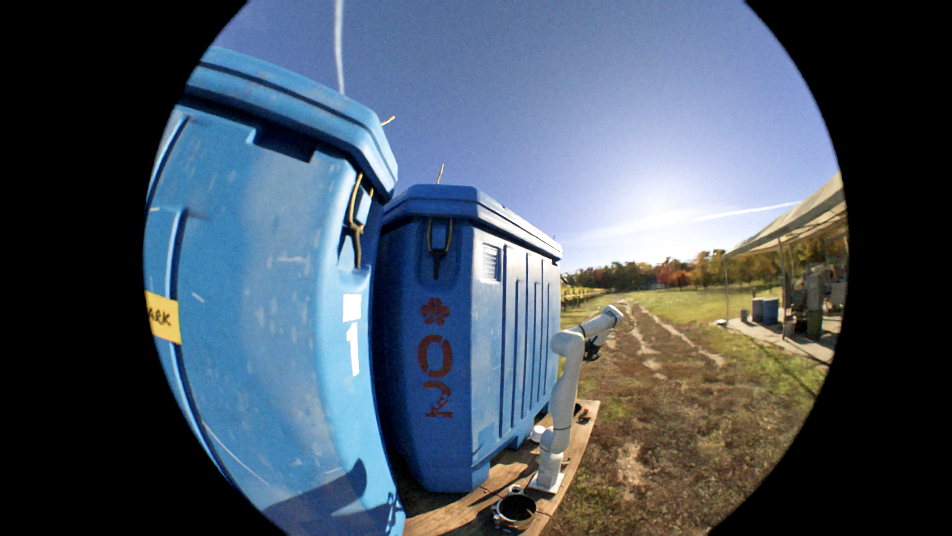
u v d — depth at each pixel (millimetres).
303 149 214
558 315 1227
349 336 283
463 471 420
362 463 184
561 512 426
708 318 4242
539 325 954
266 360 118
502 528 208
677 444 643
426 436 434
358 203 330
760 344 1137
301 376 156
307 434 121
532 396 837
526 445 737
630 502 331
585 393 2072
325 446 134
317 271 214
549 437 499
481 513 286
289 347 155
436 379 490
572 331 654
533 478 473
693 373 1628
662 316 6826
